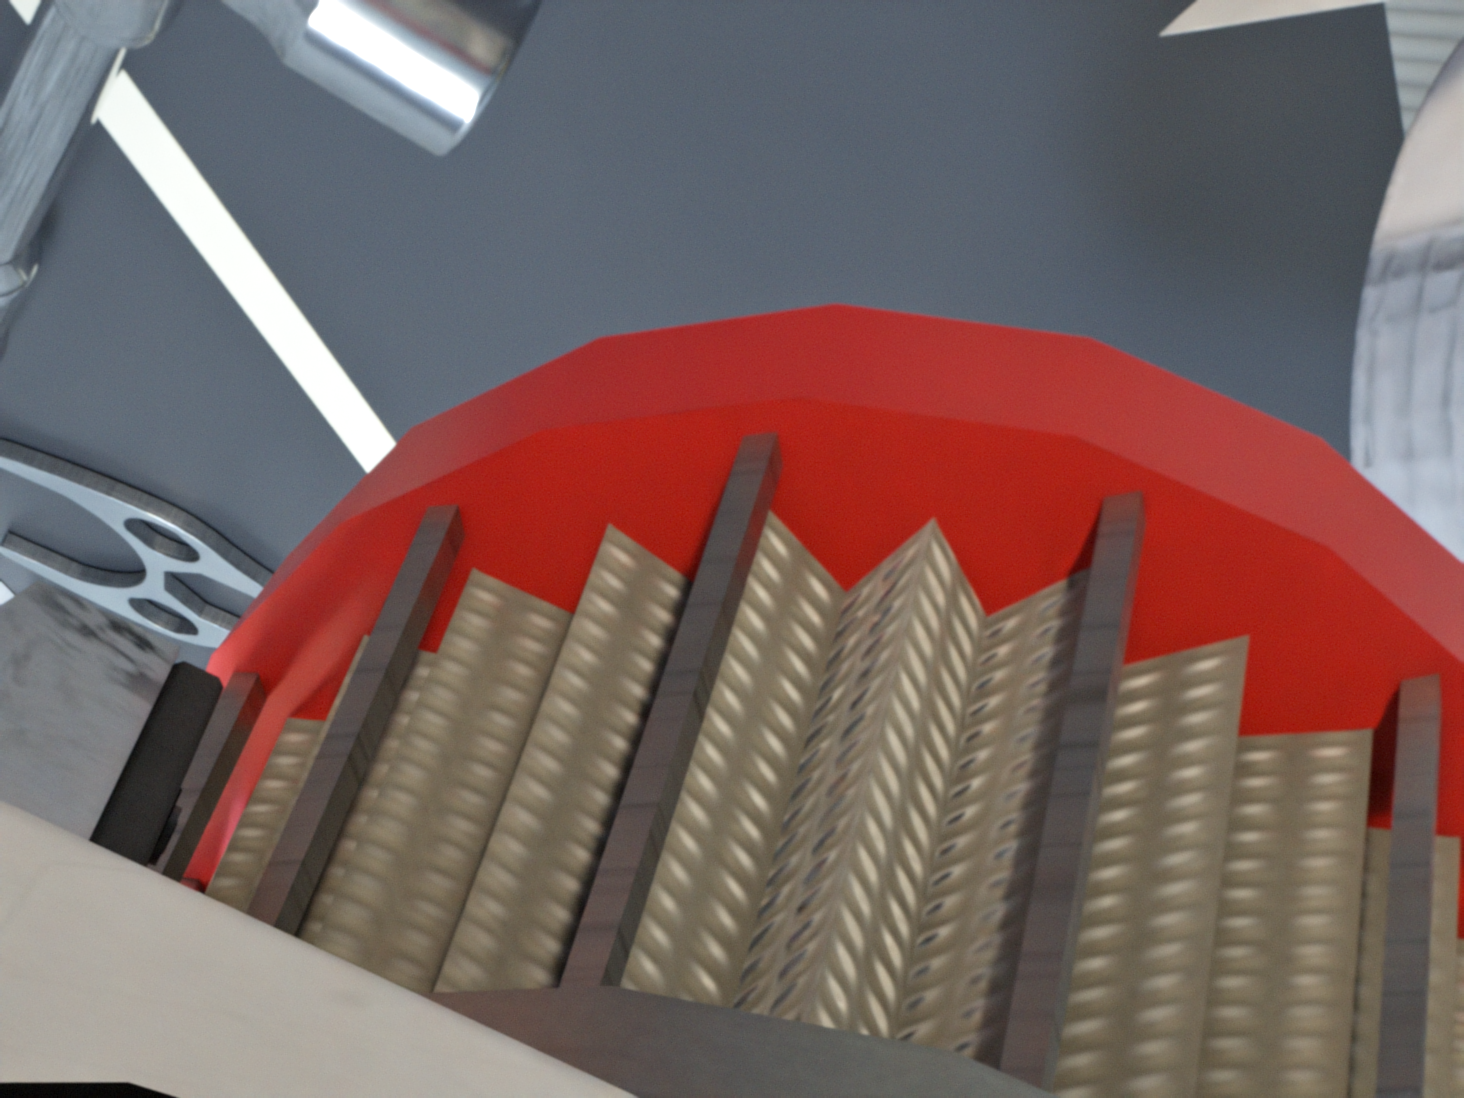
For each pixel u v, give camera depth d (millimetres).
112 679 99
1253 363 371
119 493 591
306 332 485
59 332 532
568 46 370
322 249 454
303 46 349
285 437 532
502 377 469
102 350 531
